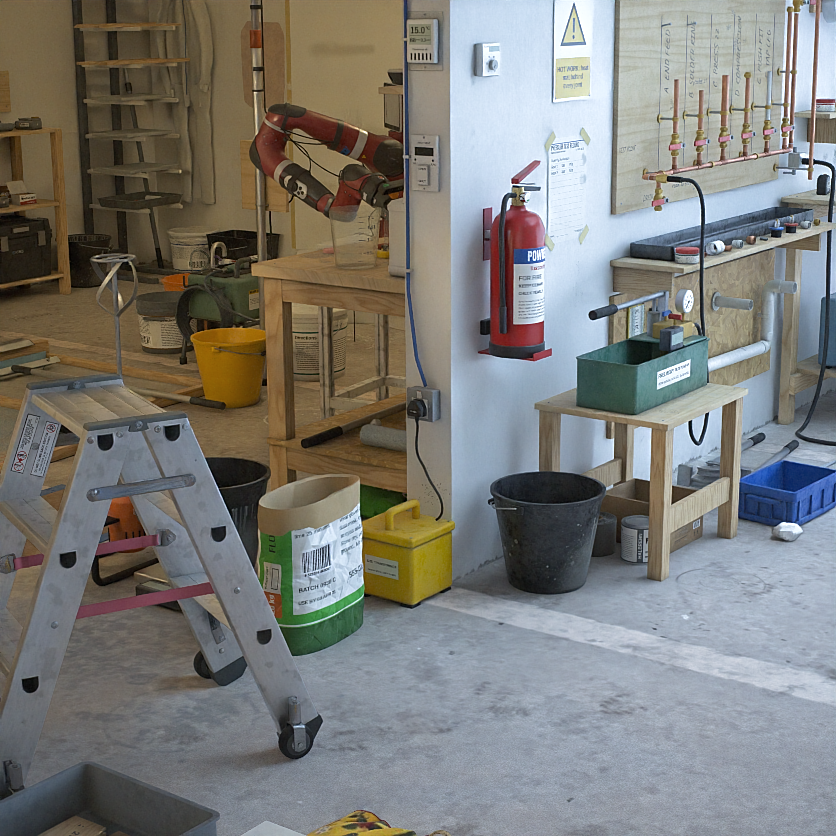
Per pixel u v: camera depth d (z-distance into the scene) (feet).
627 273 16.137
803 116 19.183
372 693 12.309
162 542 11.932
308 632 13.019
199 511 10.618
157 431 10.340
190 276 23.153
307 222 30.153
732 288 18.412
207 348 20.653
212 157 31.086
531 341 14.130
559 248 15.323
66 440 11.524
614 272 16.222
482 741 11.497
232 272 23.197
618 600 14.162
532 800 10.641
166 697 12.262
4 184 28.823
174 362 23.590
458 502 14.534
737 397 15.289
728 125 17.743
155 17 31.354
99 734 11.646
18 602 14.220
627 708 12.008
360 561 13.497
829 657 12.891
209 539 10.697
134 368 22.661
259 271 15.663
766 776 10.931
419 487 14.625
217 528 10.870
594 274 15.931
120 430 10.226
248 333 21.467
